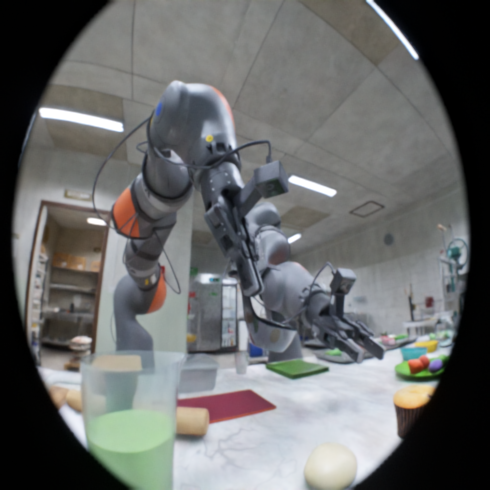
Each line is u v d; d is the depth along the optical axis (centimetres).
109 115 247.7
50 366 328.2
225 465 23.1
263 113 256.9
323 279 724.2
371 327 537.2
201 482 19.9
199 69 205.2
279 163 27.9
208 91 36.0
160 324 307.9
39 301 457.0
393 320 482.6
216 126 34.2
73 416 28.6
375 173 364.3
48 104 213.8
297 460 23.5
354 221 565.6
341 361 70.7
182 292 332.9
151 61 193.6
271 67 204.3
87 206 298.2
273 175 27.9
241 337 672.9
